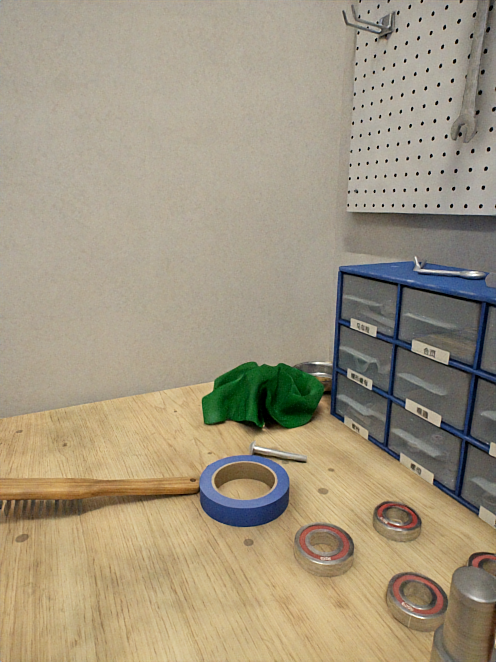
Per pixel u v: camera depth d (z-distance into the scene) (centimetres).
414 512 51.9
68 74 71.4
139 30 74.2
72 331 81.4
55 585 43.8
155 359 89.5
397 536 49.3
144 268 84.1
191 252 87.3
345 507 55.0
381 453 66.9
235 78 82.8
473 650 23.5
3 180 71.2
